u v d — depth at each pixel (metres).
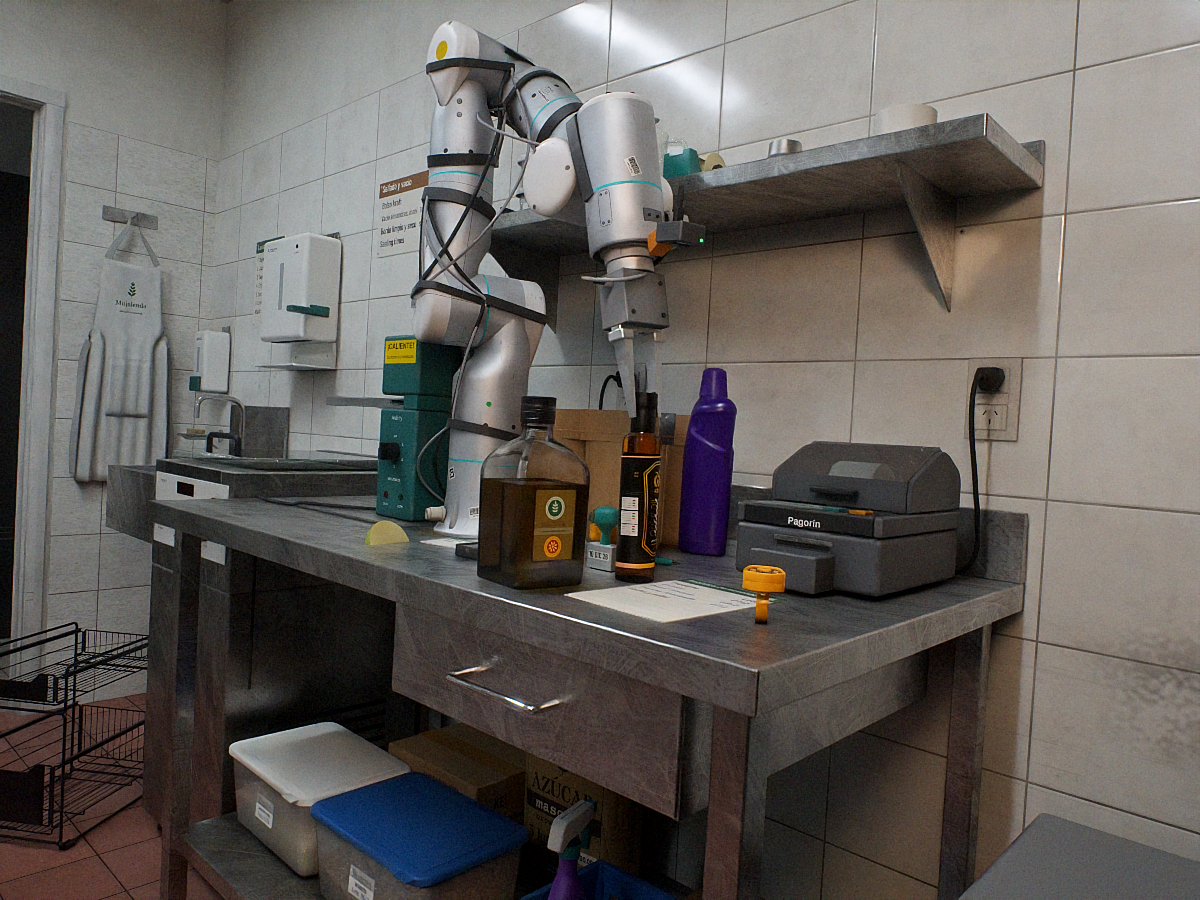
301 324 2.385
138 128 2.916
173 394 3.046
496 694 0.850
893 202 1.274
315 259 2.399
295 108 2.718
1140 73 1.086
